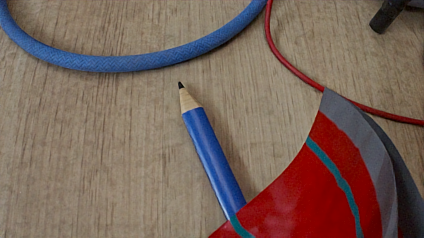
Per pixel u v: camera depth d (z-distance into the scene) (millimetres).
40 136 148
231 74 177
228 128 163
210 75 175
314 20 205
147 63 164
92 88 163
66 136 150
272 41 186
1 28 172
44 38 173
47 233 130
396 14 187
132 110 161
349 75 189
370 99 184
